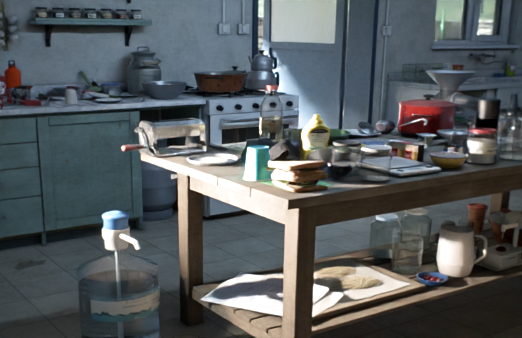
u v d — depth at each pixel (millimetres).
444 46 5629
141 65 4040
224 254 3480
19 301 2859
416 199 2247
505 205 3555
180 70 4420
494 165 2329
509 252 2832
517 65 6262
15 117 3346
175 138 4170
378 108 5447
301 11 5873
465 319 2730
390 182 2053
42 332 2573
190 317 2628
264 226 3979
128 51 4197
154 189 3993
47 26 3891
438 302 2897
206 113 3893
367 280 2579
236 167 2248
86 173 3604
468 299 2933
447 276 2650
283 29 6105
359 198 1978
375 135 2959
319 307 2352
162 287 3030
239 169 2217
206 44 4477
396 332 2606
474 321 2712
